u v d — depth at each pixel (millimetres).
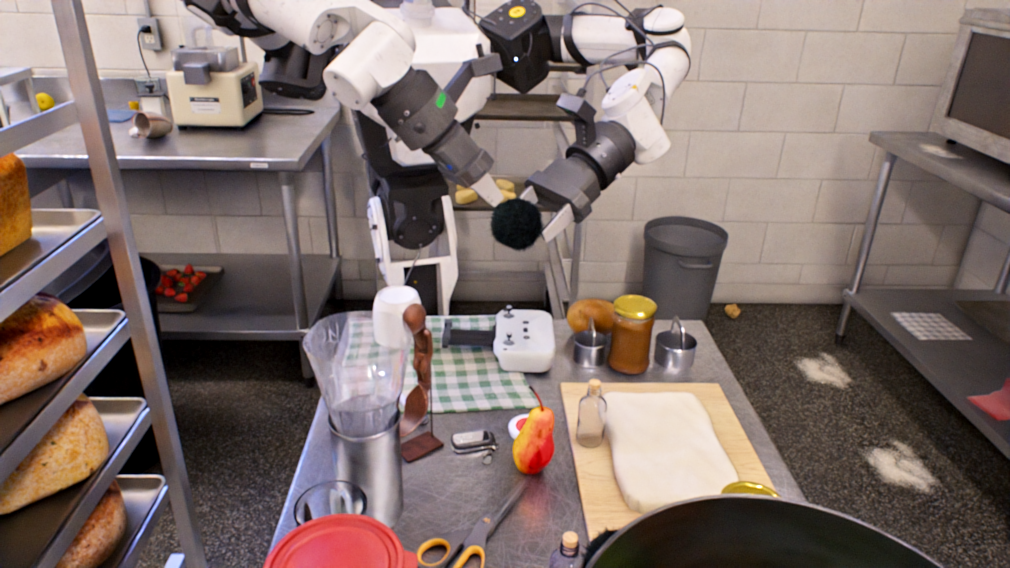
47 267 803
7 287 753
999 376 2317
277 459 2233
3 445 740
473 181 937
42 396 857
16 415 822
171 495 1132
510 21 1329
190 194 2982
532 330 1212
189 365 2703
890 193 3070
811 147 2968
